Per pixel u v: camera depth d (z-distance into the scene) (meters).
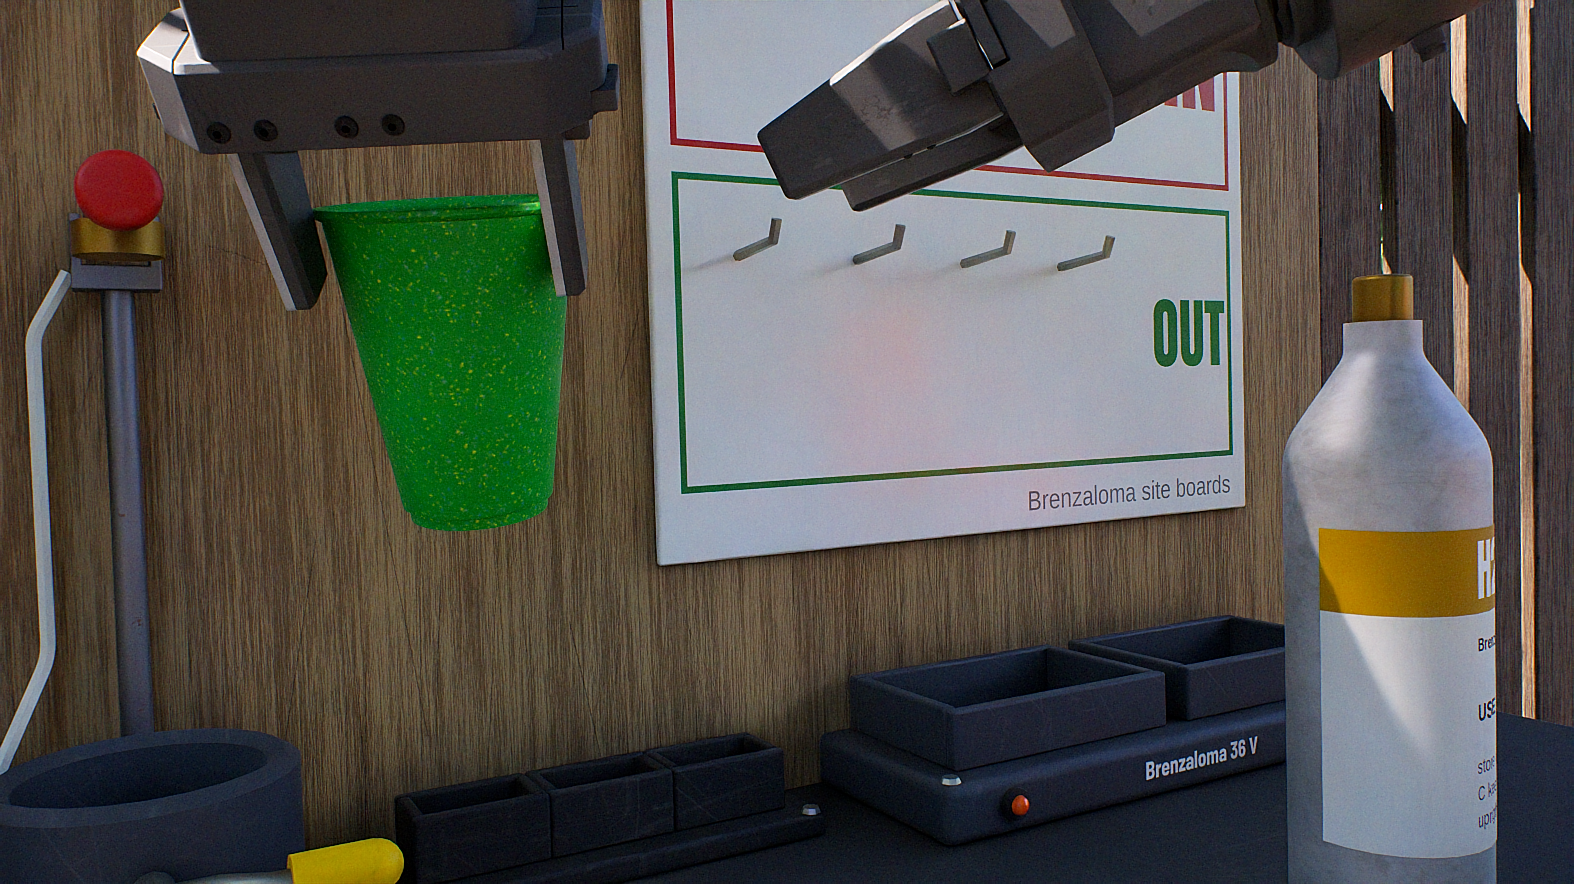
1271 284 0.861
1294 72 0.869
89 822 0.395
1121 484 0.785
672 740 0.639
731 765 0.588
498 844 0.533
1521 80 1.287
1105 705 0.642
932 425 0.710
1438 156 1.199
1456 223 1.237
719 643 0.651
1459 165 1.232
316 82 0.311
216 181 0.528
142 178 0.401
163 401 0.520
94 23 0.505
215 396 0.530
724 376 0.644
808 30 0.666
